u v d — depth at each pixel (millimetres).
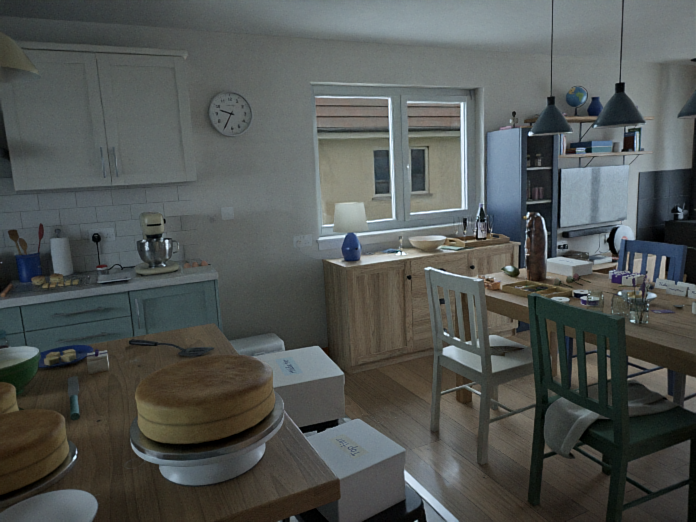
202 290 2850
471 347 2419
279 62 3474
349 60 3696
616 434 1717
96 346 1638
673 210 5288
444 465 2423
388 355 3667
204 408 808
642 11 3330
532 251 2881
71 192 3022
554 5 3105
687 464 2330
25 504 805
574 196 4786
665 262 5395
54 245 2892
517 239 4122
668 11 3361
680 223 5206
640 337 1907
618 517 1745
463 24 3412
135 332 2722
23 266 2829
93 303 2614
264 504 802
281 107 3521
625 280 2708
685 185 5611
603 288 2665
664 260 4944
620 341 1628
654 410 1924
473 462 2435
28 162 2628
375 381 3438
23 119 2594
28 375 1266
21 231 2937
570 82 4676
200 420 811
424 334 3784
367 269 3497
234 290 3543
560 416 1908
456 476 2331
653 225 5457
